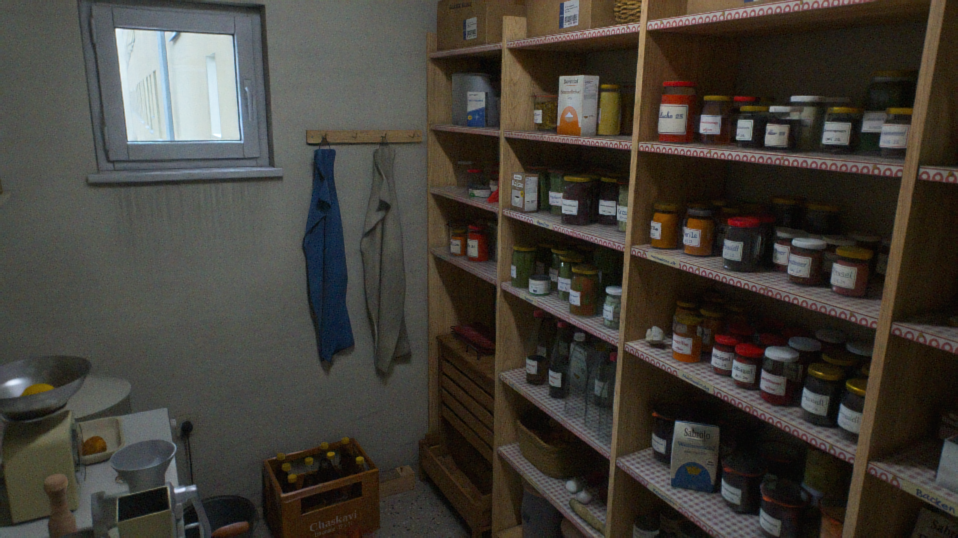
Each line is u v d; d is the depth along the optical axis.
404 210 2.839
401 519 2.830
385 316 2.816
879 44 1.436
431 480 3.125
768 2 1.346
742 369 1.486
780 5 1.268
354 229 2.750
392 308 2.802
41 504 1.418
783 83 1.653
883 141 1.222
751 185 1.769
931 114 1.061
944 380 1.275
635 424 1.874
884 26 1.423
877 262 1.400
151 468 1.216
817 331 1.552
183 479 2.636
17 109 2.121
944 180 1.043
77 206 2.258
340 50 2.565
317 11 2.493
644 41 1.598
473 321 3.100
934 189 1.112
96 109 2.304
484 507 2.608
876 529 1.275
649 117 1.655
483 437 2.707
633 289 1.757
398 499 2.972
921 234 1.123
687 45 1.663
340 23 2.543
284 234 2.616
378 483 2.703
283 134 2.531
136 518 0.948
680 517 1.932
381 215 2.724
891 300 1.132
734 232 1.453
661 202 1.707
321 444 2.803
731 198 1.832
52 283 2.273
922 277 1.155
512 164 2.281
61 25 2.128
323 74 2.554
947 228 1.159
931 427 1.291
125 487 1.549
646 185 1.699
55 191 2.219
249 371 2.668
